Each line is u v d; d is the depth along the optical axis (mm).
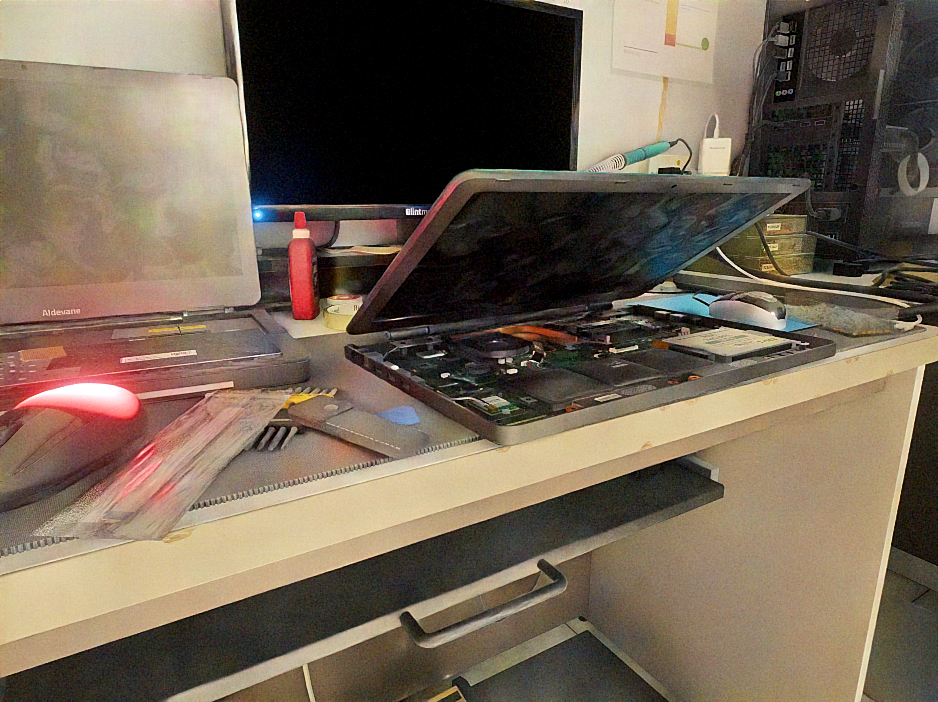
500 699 1076
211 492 294
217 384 425
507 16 847
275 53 701
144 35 714
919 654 1177
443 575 450
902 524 1368
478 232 411
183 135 624
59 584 246
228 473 314
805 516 814
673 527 1022
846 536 770
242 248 659
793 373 505
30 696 341
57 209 581
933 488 1305
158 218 620
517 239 444
